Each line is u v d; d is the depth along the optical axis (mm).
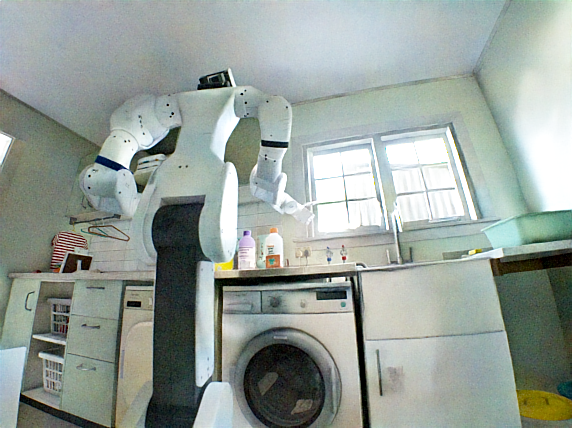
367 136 1817
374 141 1789
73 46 1366
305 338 906
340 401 834
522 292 1236
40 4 1086
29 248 1732
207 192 559
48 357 1290
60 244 1889
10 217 1619
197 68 1671
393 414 795
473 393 746
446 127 1671
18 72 1466
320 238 1632
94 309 1253
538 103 1151
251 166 1607
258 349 933
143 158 2012
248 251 1414
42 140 1903
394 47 1553
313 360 871
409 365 836
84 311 1270
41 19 1164
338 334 913
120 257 2098
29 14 1122
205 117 670
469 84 1725
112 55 1478
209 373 501
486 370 758
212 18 1327
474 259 885
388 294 942
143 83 1747
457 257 1386
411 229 1492
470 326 824
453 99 1723
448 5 1251
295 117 2052
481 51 1537
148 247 515
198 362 456
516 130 1371
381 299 944
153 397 433
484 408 721
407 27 1406
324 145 1891
